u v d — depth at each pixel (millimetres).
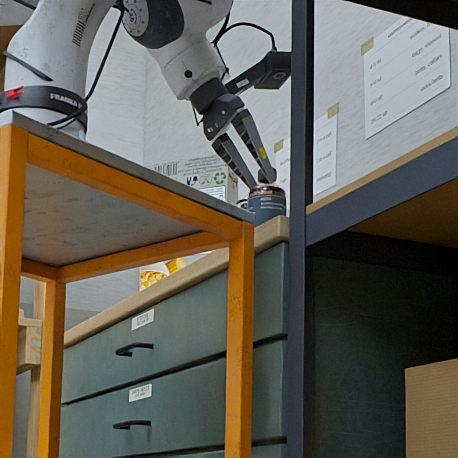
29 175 1091
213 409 1396
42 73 1196
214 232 1202
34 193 1151
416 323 1307
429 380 1138
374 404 1267
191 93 1464
